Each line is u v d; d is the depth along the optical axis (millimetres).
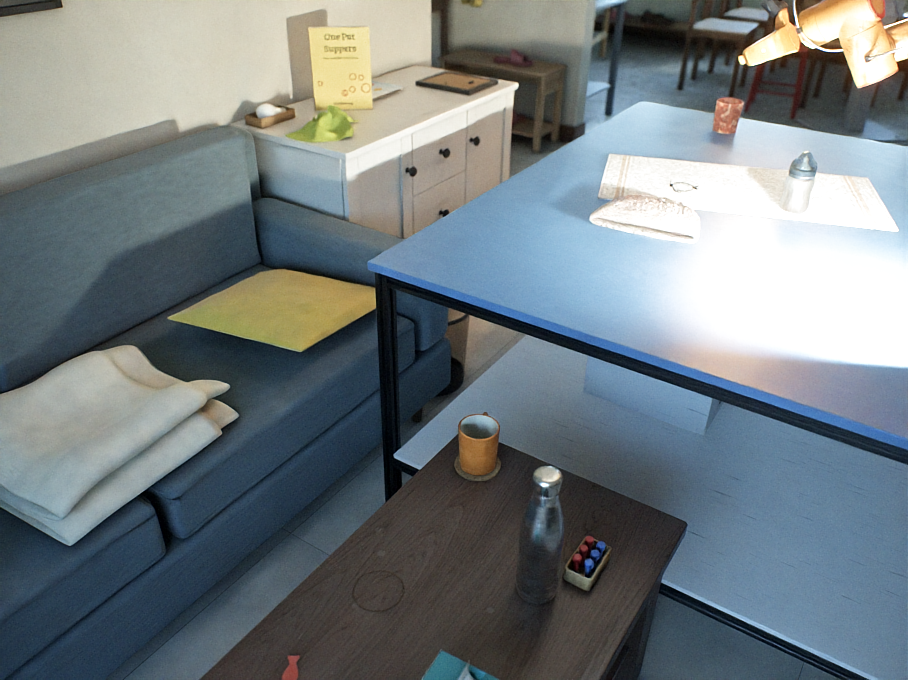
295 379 1848
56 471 1396
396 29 3004
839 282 1610
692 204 1944
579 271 1634
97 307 1914
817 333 1437
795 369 1336
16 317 1744
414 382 2167
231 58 2393
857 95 4841
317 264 2244
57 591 1358
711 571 1630
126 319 1998
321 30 2449
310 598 1286
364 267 2140
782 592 1587
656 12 7286
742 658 1716
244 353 1939
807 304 1529
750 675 1681
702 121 2559
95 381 1664
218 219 2157
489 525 1431
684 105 5455
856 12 1509
